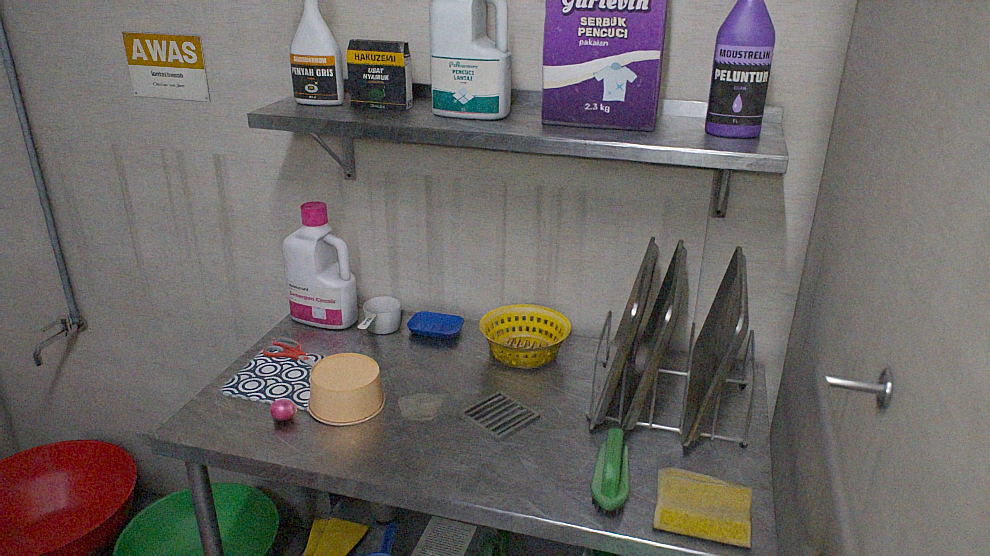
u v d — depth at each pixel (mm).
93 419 2336
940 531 614
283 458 1325
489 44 1397
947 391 639
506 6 1360
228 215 1872
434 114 1462
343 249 1680
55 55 1819
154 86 1774
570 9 1291
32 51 1833
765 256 1544
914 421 715
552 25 1312
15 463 2273
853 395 968
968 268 628
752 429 1412
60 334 2103
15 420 2446
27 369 2325
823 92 1388
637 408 1326
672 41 1418
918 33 880
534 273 1701
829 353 1154
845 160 1227
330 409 1404
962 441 593
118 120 1846
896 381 789
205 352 2086
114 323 2138
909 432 725
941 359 664
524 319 1757
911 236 803
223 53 1691
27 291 2183
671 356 1649
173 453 1376
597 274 1658
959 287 643
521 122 1409
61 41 1798
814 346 1289
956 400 616
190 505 2196
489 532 1958
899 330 802
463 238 1714
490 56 1367
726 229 1543
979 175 630
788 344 1595
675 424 1425
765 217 1511
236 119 1752
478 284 1753
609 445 1234
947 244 687
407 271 1793
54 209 2024
